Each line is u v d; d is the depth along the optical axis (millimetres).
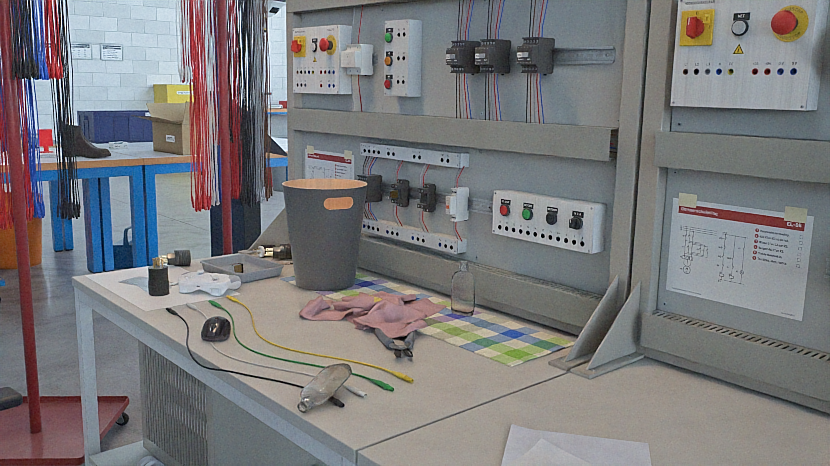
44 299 4555
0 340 3829
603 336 1608
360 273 2238
